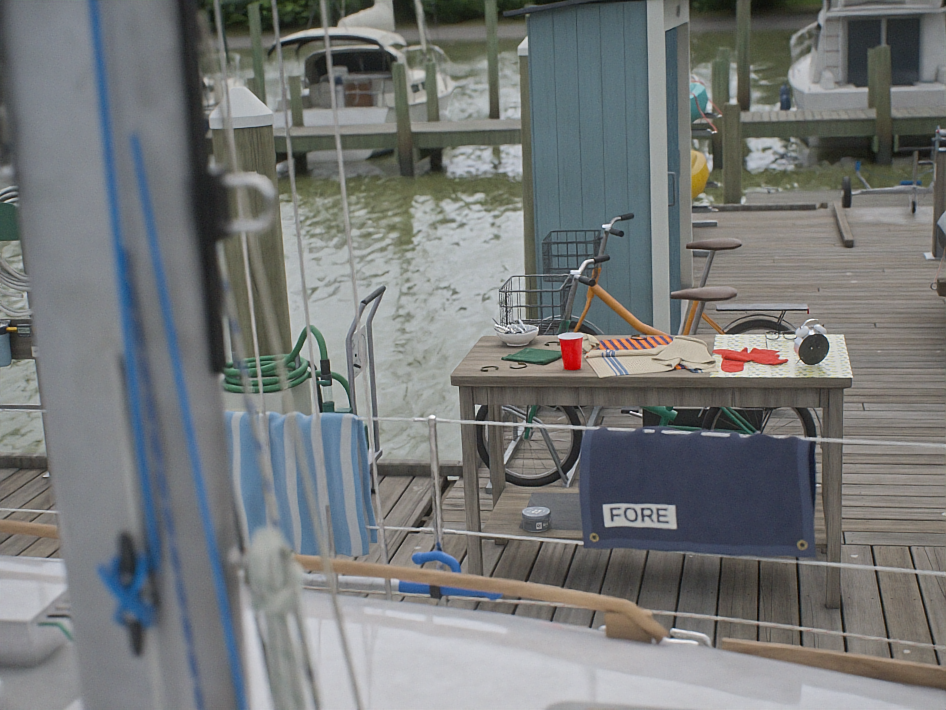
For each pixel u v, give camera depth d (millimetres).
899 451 6728
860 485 6299
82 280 1543
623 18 7796
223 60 2952
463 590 3566
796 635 4873
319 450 3630
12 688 2484
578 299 8227
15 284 6655
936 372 8048
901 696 2490
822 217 13614
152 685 1650
